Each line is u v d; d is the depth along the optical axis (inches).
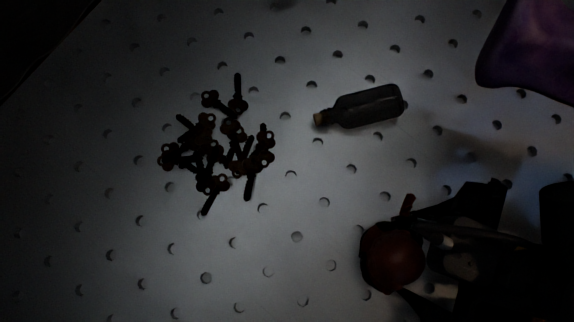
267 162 22.48
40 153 22.81
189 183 22.44
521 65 14.48
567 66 14.22
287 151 22.64
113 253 22.37
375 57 23.43
